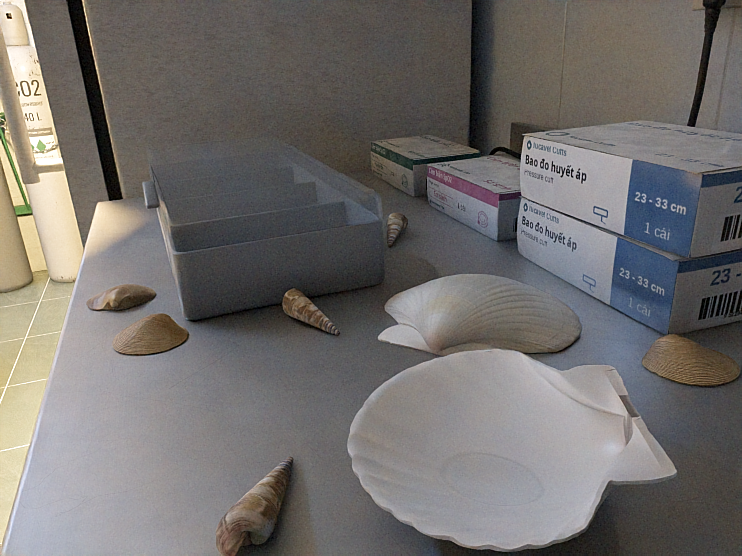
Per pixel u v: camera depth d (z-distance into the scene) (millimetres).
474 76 1005
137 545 229
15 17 2605
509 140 938
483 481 247
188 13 775
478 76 993
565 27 772
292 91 852
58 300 2790
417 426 267
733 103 566
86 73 771
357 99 887
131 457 278
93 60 768
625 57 684
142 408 315
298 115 866
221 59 807
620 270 385
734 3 522
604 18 704
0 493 1585
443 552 219
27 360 2261
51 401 325
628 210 372
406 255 512
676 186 335
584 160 401
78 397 328
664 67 635
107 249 566
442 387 287
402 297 404
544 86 832
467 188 565
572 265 431
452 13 890
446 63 913
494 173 586
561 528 192
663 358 324
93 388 336
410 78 903
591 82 743
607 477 205
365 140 912
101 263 530
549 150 434
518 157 836
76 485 262
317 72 854
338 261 432
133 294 440
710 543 217
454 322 346
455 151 703
